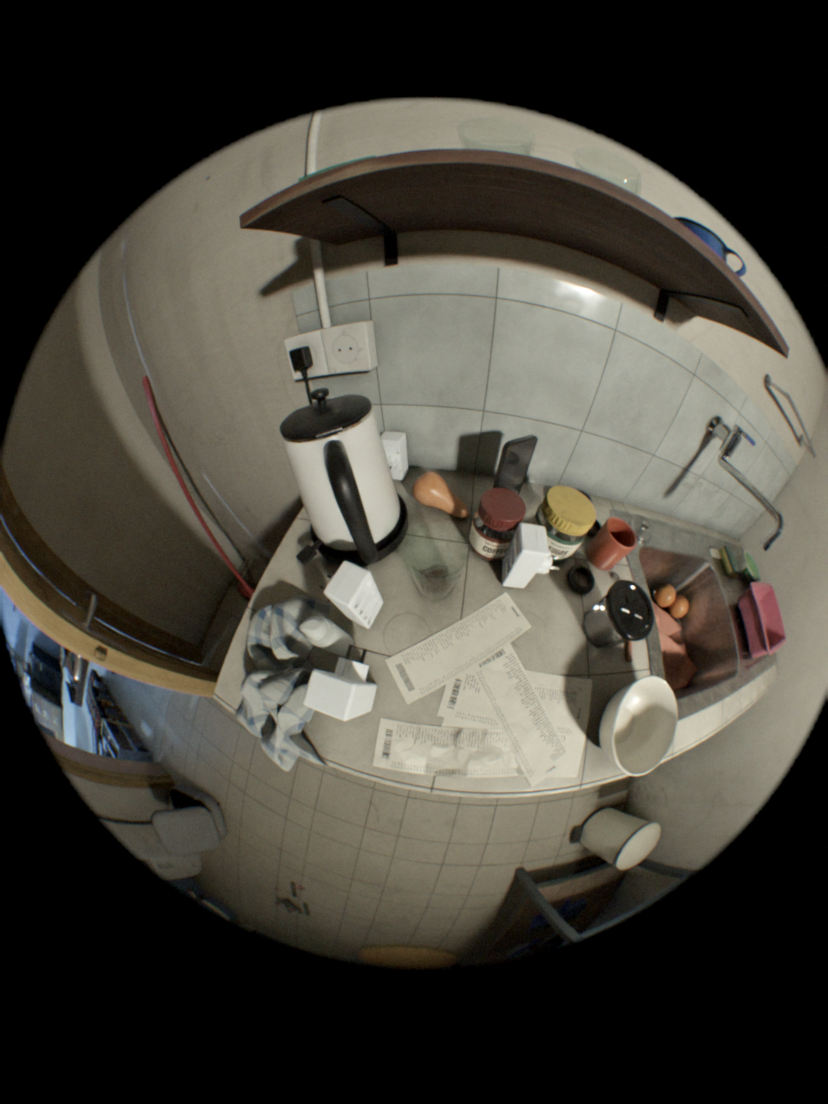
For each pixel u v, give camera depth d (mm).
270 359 355
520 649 287
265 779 581
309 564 378
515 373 327
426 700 251
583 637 288
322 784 629
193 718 679
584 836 308
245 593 1125
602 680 242
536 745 201
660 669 225
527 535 281
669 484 379
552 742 200
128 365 248
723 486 297
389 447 445
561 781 162
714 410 198
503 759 195
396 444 435
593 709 218
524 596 337
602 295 171
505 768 187
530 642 292
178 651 756
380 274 221
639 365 231
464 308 257
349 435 236
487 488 491
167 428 519
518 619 314
